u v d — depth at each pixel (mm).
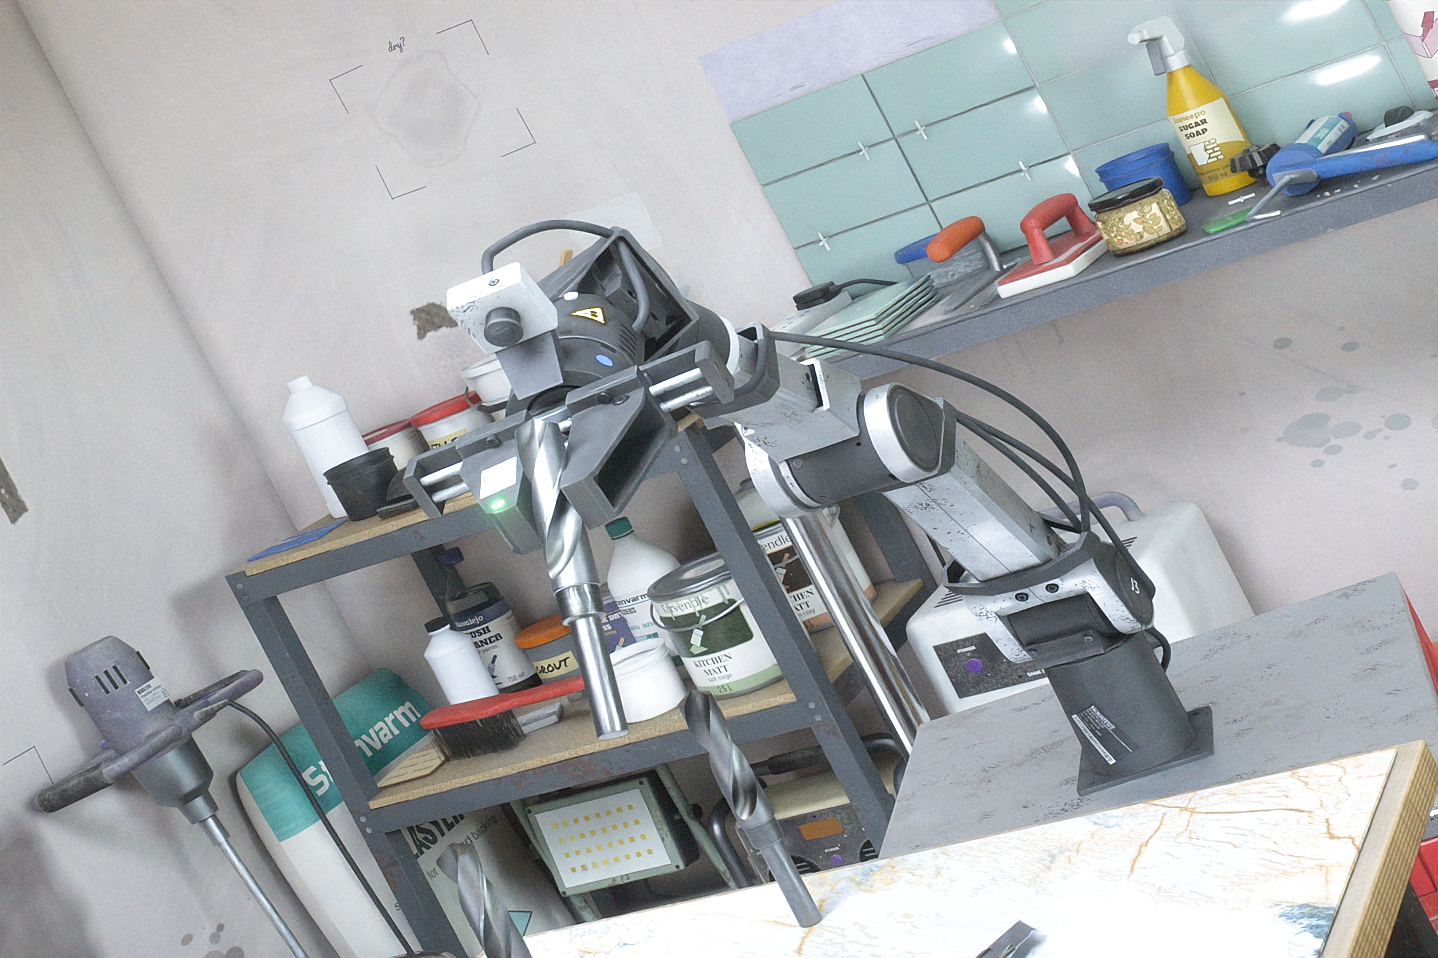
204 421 3684
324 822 3108
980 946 1200
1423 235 2998
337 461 3406
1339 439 3099
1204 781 1541
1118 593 1575
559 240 3462
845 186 3266
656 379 1104
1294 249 3064
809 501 1417
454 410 3453
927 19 3176
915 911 1279
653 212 3395
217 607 3544
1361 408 3079
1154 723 1593
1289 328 3090
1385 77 2962
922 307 2958
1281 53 3003
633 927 1426
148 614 3425
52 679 3233
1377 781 1211
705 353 1087
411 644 3726
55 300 3528
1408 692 1556
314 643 3684
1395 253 3017
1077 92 3113
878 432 1383
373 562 3192
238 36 3587
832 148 3260
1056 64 3115
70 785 3046
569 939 1449
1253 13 3004
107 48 3681
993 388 1413
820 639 3207
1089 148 3127
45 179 3614
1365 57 2967
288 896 3425
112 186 3730
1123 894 1195
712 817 3279
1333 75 2985
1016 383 3248
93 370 3534
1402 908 1213
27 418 3388
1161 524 3034
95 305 3592
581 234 3445
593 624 1008
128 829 3235
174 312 3729
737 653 3074
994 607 1592
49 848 3115
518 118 3441
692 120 3339
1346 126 2855
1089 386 3210
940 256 2869
